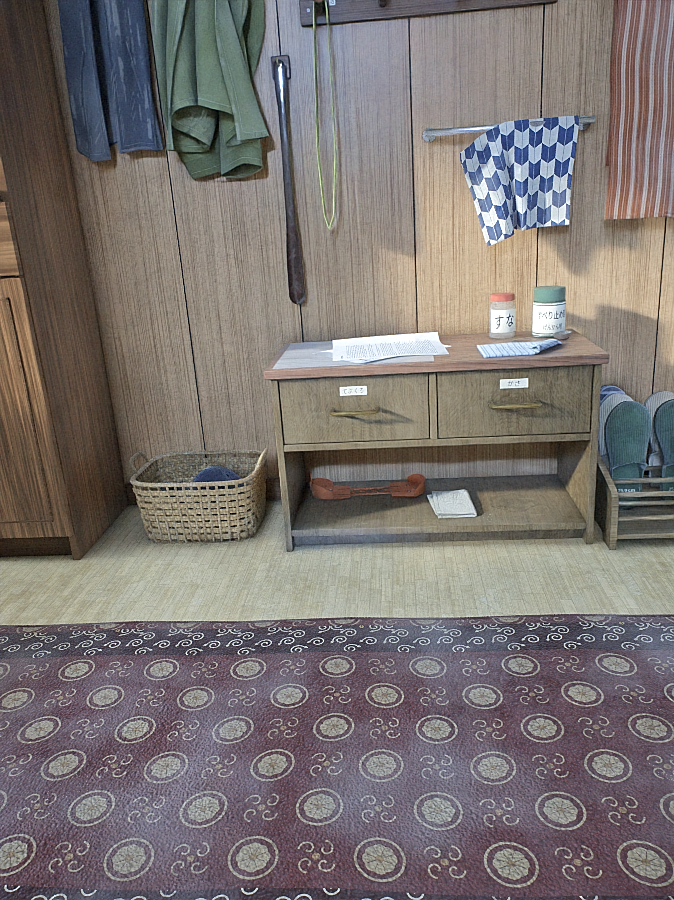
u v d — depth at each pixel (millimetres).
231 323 2046
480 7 1747
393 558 1786
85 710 1295
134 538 2000
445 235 1930
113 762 1166
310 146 1885
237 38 1729
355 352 1827
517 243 1923
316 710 1253
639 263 1917
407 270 1965
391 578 1691
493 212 1812
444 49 1793
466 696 1263
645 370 2003
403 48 1799
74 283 1921
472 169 1805
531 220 1839
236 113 1746
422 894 909
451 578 1673
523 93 1811
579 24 1756
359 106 1847
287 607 1597
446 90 1821
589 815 1008
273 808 1055
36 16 1779
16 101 1665
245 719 1243
